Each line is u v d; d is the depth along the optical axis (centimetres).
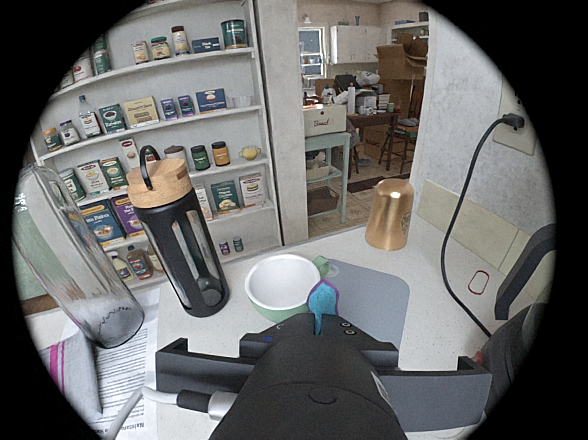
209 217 155.0
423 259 39.2
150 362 28.3
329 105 169.2
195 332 31.8
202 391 10.0
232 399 8.4
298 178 157.7
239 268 41.7
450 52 32.1
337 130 170.8
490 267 35.8
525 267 16.5
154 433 21.4
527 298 29.7
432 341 27.4
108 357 28.9
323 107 162.1
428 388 8.6
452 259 38.4
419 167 46.9
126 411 8.0
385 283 34.8
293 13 105.7
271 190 160.6
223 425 5.1
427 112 41.0
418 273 36.8
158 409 23.6
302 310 26.8
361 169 316.9
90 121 108.2
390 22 452.3
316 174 184.5
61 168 120.1
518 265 17.6
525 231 29.5
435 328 28.7
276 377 6.4
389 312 30.7
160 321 33.7
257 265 31.8
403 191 36.4
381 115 253.6
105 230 138.2
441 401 8.5
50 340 31.0
